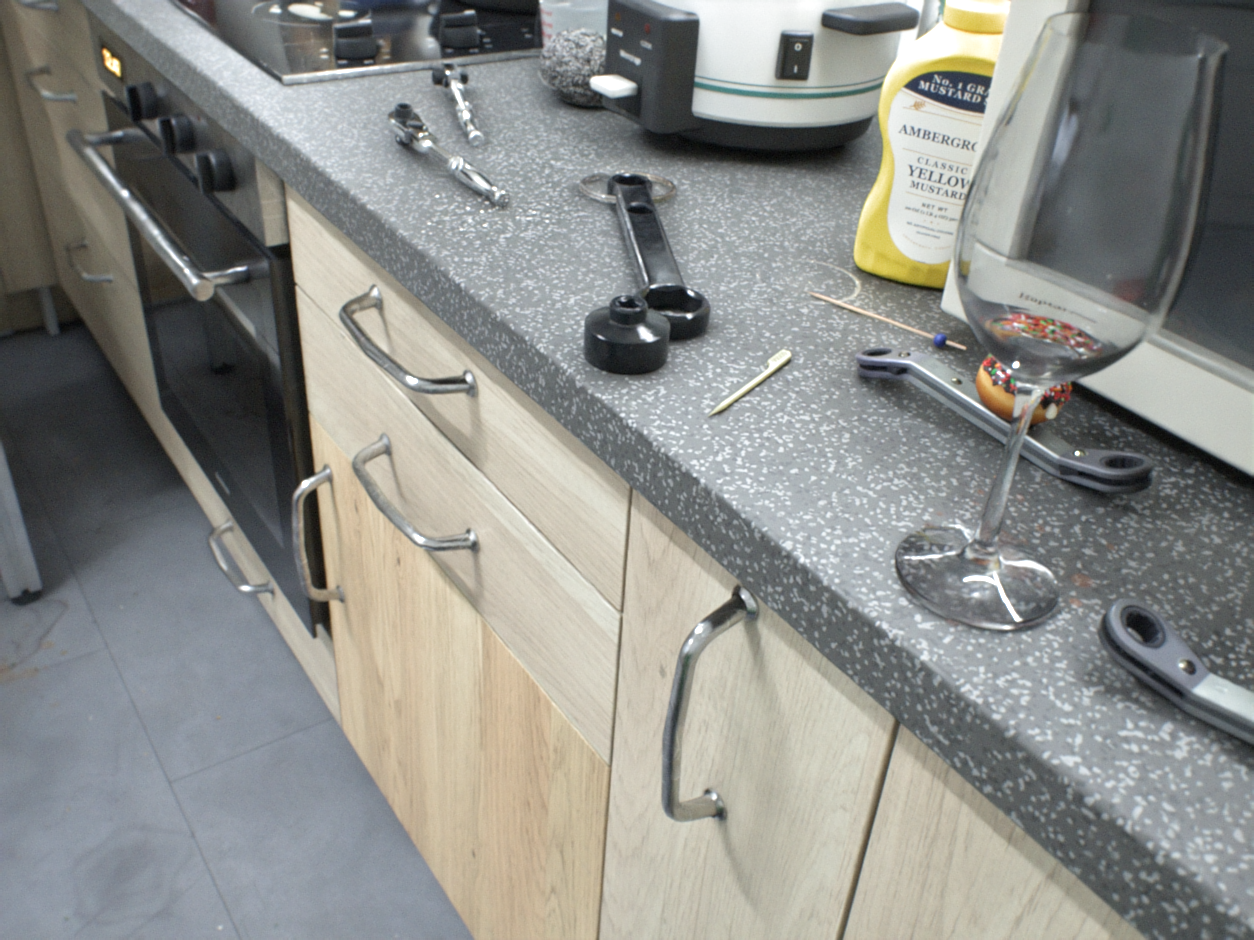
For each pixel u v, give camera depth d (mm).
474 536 913
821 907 647
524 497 822
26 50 1998
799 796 634
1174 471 590
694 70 896
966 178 714
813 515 540
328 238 1009
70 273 2277
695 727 709
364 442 1079
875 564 512
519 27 1234
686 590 673
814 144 931
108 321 2065
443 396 893
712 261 773
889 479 568
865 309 726
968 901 540
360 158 894
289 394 1197
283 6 1247
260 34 1149
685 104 908
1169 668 445
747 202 867
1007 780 442
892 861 580
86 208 1938
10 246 2340
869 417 617
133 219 1255
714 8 866
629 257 765
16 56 2101
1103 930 474
